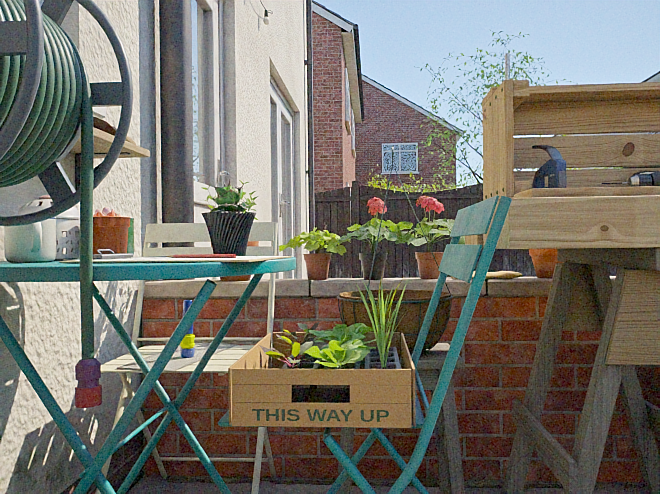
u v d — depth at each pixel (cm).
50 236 101.9
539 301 175.5
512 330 176.0
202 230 173.6
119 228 114.5
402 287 177.0
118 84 80.8
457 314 177.0
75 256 115.2
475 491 170.2
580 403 174.6
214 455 182.5
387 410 87.8
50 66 70.8
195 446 125.5
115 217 113.5
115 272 80.0
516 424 161.1
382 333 94.4
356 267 827.7
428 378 143.0
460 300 176.9
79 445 91.3
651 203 110.6
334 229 835.0
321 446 179.8
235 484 177.2
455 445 140.7
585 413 122.0
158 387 126.1
